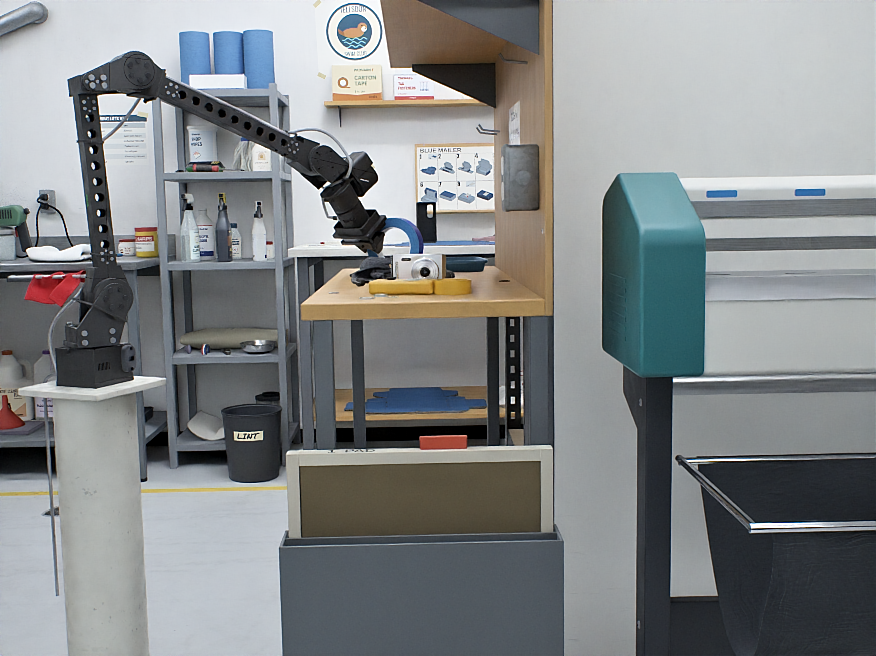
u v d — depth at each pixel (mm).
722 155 1870
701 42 1845
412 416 3863
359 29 4316
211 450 4092
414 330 4474
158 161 3950
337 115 4357
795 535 1170
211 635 2468
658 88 1853
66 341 1738
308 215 4405
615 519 1947
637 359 1372
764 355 1372
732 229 1886
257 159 4037
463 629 1444
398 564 1430
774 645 1248
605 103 1854
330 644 1442
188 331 4421
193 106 1806
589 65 1846
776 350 1371
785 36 1847
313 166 1944
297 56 4324
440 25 1781
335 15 4307
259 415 3814
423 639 1444
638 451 1535
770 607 1218
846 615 1217
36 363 4277
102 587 1731
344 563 1429
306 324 3763
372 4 4305
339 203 2001
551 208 1457
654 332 1354
